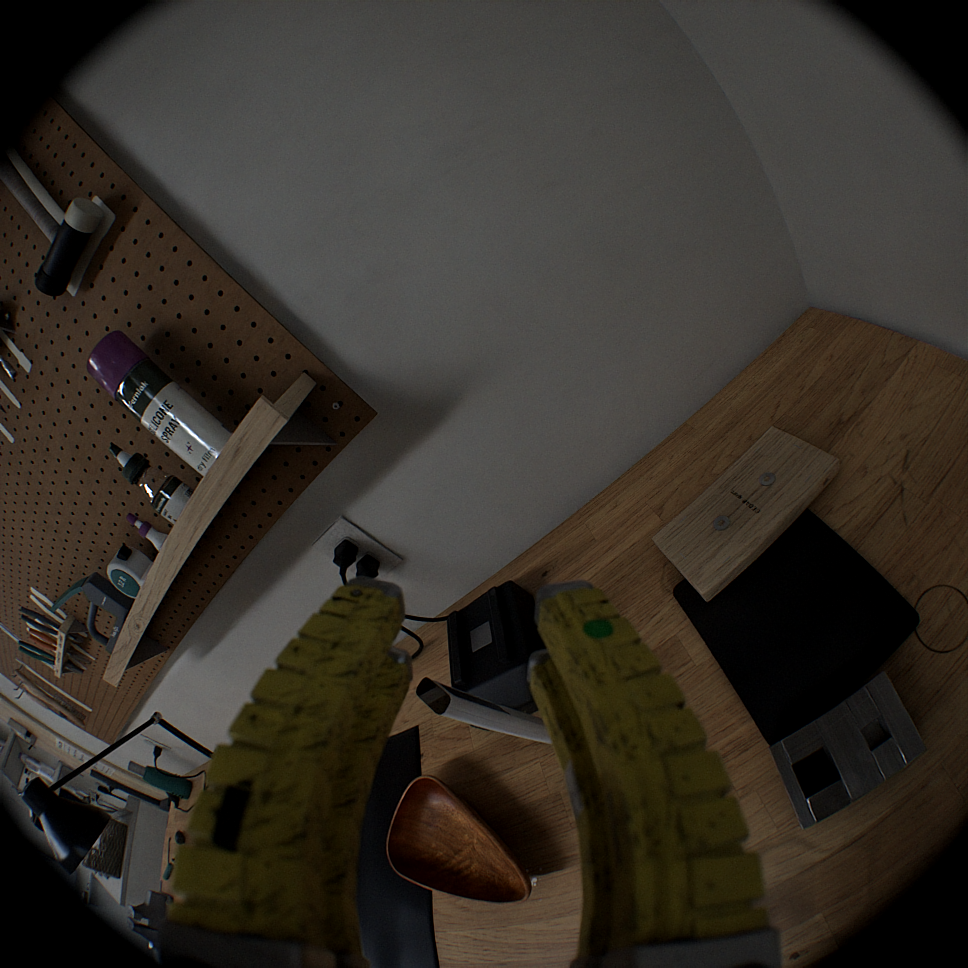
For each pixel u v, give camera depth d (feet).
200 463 1.006
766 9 0.412
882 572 0.717
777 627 0.863
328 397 1.253
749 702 0.790
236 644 1.862
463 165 1.010
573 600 0.363
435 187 1.034
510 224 1.144
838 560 0.831
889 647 0.590
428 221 1.090
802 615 0.828
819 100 0.599
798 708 0.685
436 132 0.932
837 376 1.154
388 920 0.830
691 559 1.140
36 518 1.102
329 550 1.637
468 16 0.694
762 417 1.338
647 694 0.246
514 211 1.122
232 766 0.165
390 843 0.993
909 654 0.543
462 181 1.039
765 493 1.081
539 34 0.763
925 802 0.287
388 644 0.342
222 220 0.912
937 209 0.498
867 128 0.527
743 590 1.006
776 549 1.001
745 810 0.608
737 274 1.366
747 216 1.228
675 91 0.916
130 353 0.828
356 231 1.057
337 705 0.235
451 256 1.167
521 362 1.411
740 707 0.808
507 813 0.996
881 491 0.829
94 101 0.441
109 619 1.505
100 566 1.334
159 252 0.842
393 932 0.778
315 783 0.177
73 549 1.246
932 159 0.386
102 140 0.561
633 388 1.560
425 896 0.868
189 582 1.501
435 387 1.393
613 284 1.316
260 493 1.370
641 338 1.450
